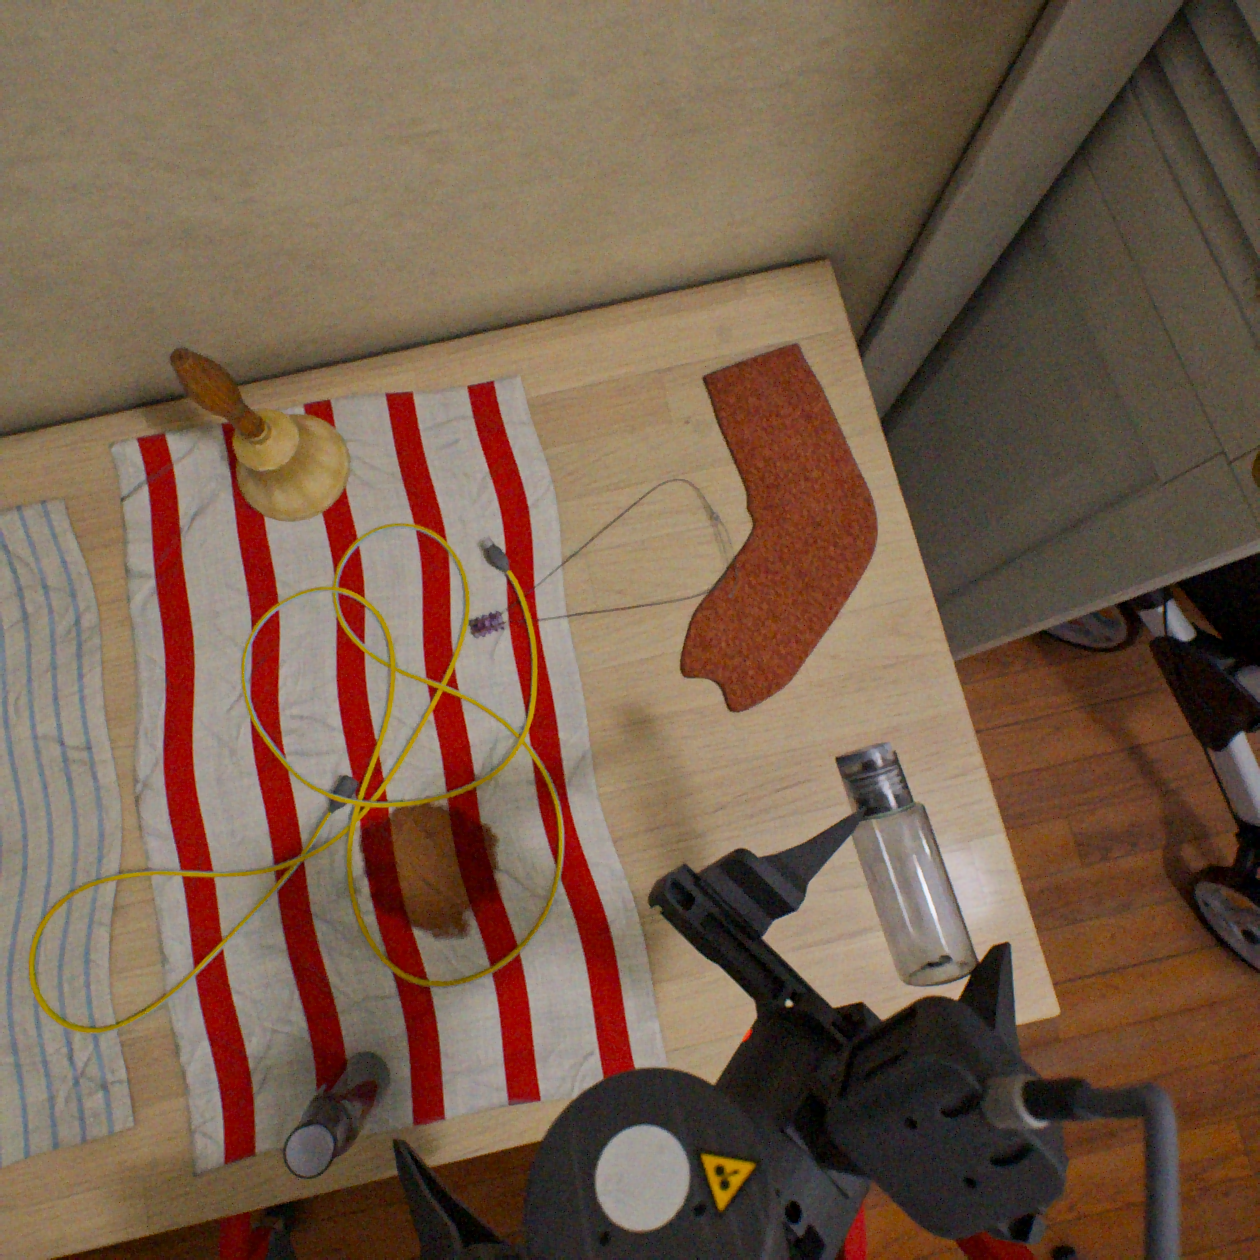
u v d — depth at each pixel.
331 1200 1.292
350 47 0.382
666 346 0.620
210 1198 0.521
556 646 0.579
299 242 0.496
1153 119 0.505
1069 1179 1.282
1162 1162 0.162
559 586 0.587
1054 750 1.398
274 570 0.593
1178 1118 1.294
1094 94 0.498
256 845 0.559
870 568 0.587
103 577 0.595
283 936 0.548
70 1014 0.540
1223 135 0.468
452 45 0.393
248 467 0.553
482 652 0.580
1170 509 0.583
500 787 0.563
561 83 0.427
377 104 0.415
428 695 0.575
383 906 0.550
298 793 0.565
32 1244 0.518
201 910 0.551
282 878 0.551
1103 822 1.376
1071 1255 1.239
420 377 0.618
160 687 0.578
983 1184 0.211
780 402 0.606
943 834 0.554
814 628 0.576
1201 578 1.082
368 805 0.551
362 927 0.545
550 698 0.573
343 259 0.519
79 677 0.580
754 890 0.304
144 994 0.544
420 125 0.433
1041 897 1.356
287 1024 0.538
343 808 0.562
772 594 0.580
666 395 0.613
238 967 0.545
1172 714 1.406
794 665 0.573
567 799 0.560
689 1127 0.211
